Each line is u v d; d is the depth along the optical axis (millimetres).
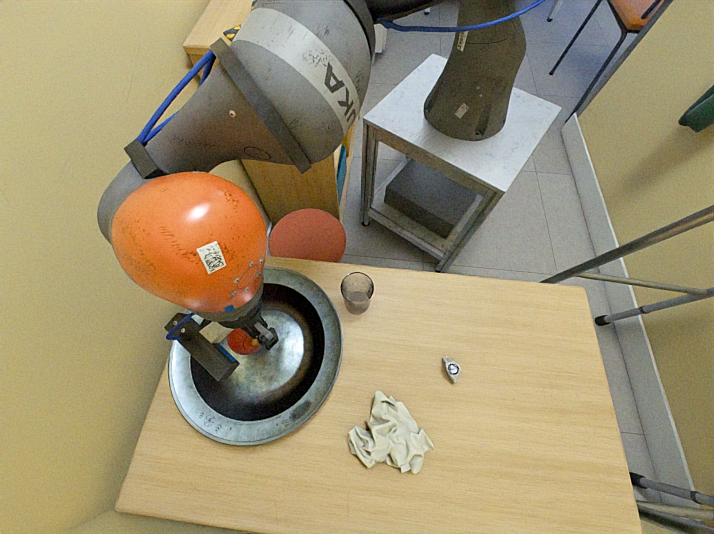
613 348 1089
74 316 422
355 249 1272
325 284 627
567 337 578
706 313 833
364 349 569
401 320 593
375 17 333
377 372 550
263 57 227
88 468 468
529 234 1303
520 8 2141
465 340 576
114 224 231
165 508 462
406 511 461
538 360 559
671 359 916
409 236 1141
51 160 372
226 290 263
